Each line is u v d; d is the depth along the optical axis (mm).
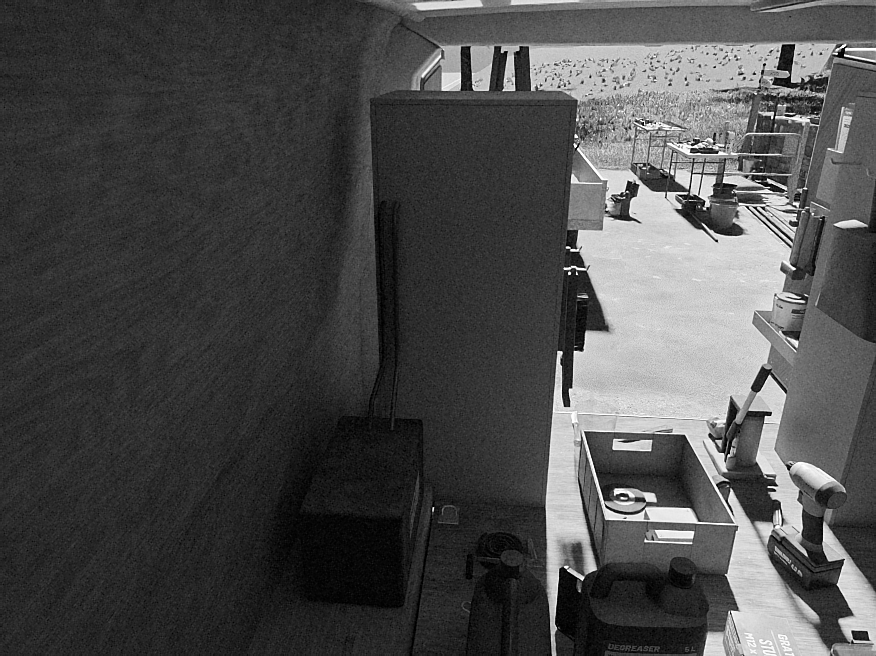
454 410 1564
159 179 656
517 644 971
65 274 530
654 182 10417
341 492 1247
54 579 581
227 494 1056
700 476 1587
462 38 1678
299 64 1049
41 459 537
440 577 1425
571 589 1250
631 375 4106
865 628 1310
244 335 984
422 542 1443
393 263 1420
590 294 5506
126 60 565
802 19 1596
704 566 1421
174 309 737
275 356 1164
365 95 1608
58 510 571
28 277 486
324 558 1235
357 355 2007
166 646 879
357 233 1774
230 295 903
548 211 1365
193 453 852
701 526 1383
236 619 1130
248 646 1188
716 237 7115
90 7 493
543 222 1374
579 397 3838
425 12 1501
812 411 1681
